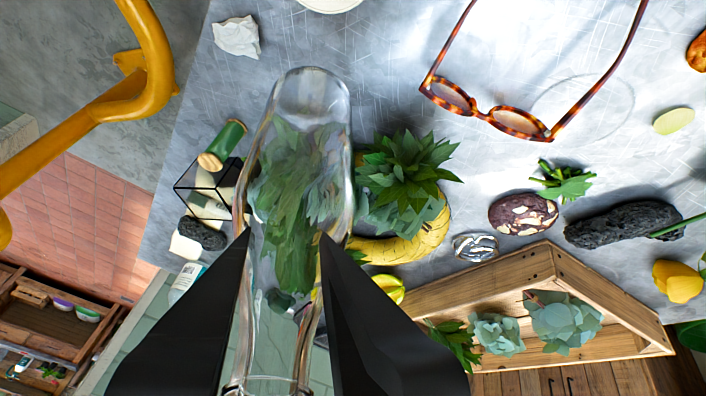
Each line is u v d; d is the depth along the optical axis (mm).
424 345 95
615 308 510
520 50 322
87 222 2983
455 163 443
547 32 306
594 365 1580
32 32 1542
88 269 3983
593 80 328
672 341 1705
